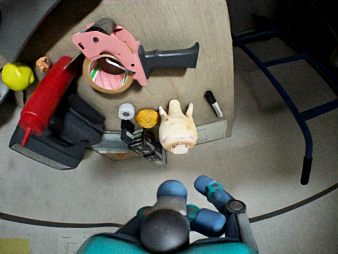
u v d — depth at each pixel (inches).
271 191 16.29
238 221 2.33
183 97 14.78
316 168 13.71
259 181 18.03
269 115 22.56
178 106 14.36
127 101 14.91
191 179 23.27
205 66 11.47
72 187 19.43
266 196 16.30
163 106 15.91
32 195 12.59
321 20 13.37
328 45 15.78
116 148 23.21
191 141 11.57
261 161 19.45
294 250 9.35
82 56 9.85
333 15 10.04
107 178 28.16
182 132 11.27
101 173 26.99
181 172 24.75
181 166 25.39
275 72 26.35
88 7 6.72
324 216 9.28
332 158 12.47
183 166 25.22
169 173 25.60
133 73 8.91
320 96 18.07
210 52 10.27
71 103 10.99
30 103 6.21
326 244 6.81
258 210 15.79
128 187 27.41
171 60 9.15
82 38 6.61
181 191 2.51
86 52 7.42
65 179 18.72
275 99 23.42
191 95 14.55
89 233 18.48
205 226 2.54
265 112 23.25
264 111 23.45
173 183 2.64
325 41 15.34
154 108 16.14
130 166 30.11
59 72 8.38
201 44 9.70
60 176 18.04
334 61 15.02
